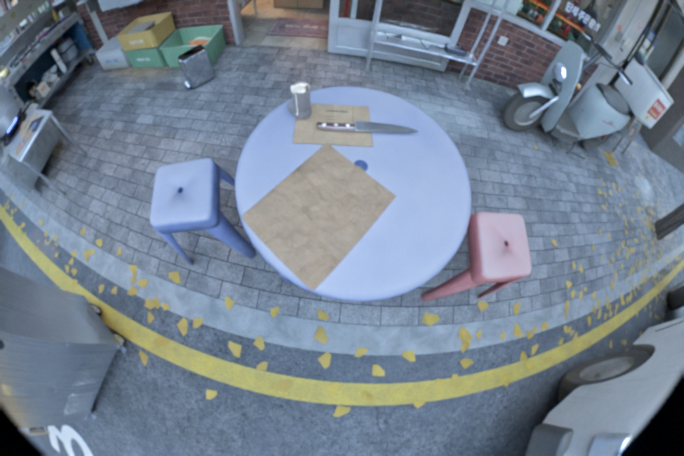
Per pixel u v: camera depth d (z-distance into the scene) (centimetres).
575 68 106.8
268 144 68.9
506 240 76.7
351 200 60.4
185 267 104.8
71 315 51.3
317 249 52.9
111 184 125.7
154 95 176.2
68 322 45.8
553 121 140.8
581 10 122.1
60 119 156.9
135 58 190.8
